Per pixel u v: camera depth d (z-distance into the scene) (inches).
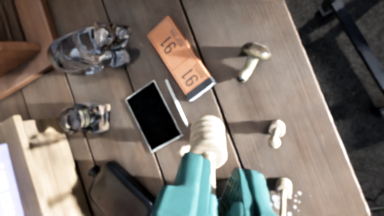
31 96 20.68
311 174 12.91
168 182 16.21
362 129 36.67
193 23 14.83
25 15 19.29
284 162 13.38
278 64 13.17
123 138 17.36
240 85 14.01
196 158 3.33
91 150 18.56
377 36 35.26
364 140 36.66
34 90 20.49
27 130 16.32
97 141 18.28
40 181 15.92
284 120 13.24
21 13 19.45
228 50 14.14
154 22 15.83
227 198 3.45
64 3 18.62
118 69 17.13
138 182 16.76
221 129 5.35
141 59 16.38
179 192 2.59
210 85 14.09
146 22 16.05
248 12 13.58
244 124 14.07
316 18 38.02
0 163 15.43
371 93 35.96
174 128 15.70
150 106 16.26
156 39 15.14
